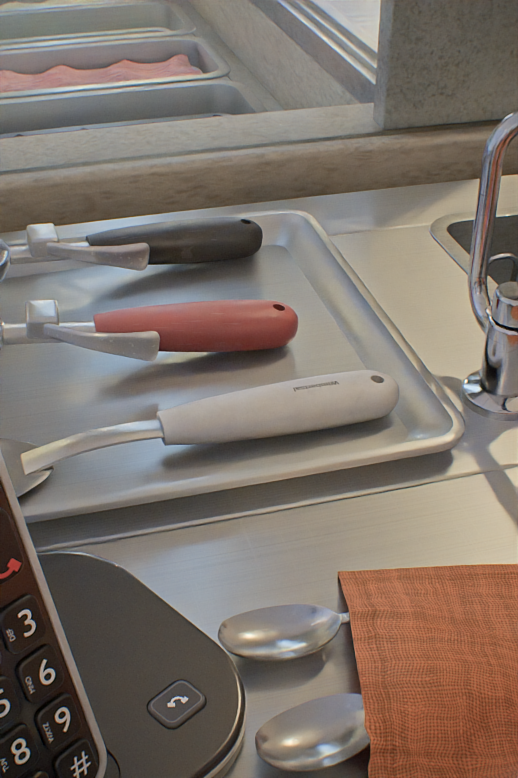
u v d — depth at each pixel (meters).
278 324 0.543
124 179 0.713
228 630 0.392
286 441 0.494
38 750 0.307
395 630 0.383
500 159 0.492
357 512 0.456
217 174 0.728
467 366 0.549
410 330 0.578
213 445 0.491
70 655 0.310
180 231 0.616
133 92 1.136
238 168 0.730
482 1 0.732
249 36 1.183
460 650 0.378
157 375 0.539
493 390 0.512
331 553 0.435
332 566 0.429
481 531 0.445
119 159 0.723
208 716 0.348
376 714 0.351
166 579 0.422
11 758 0.298
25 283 0.618
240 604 0.411
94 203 0.716
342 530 0.446
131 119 1.152
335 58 0.927
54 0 1.543
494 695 0.366
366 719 0.349
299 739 0.356
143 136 0.758
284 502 0.461
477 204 0.508
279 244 0.657
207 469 0.477
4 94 1.130
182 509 0.457
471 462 0.484
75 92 1.143
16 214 0.706
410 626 0.385
